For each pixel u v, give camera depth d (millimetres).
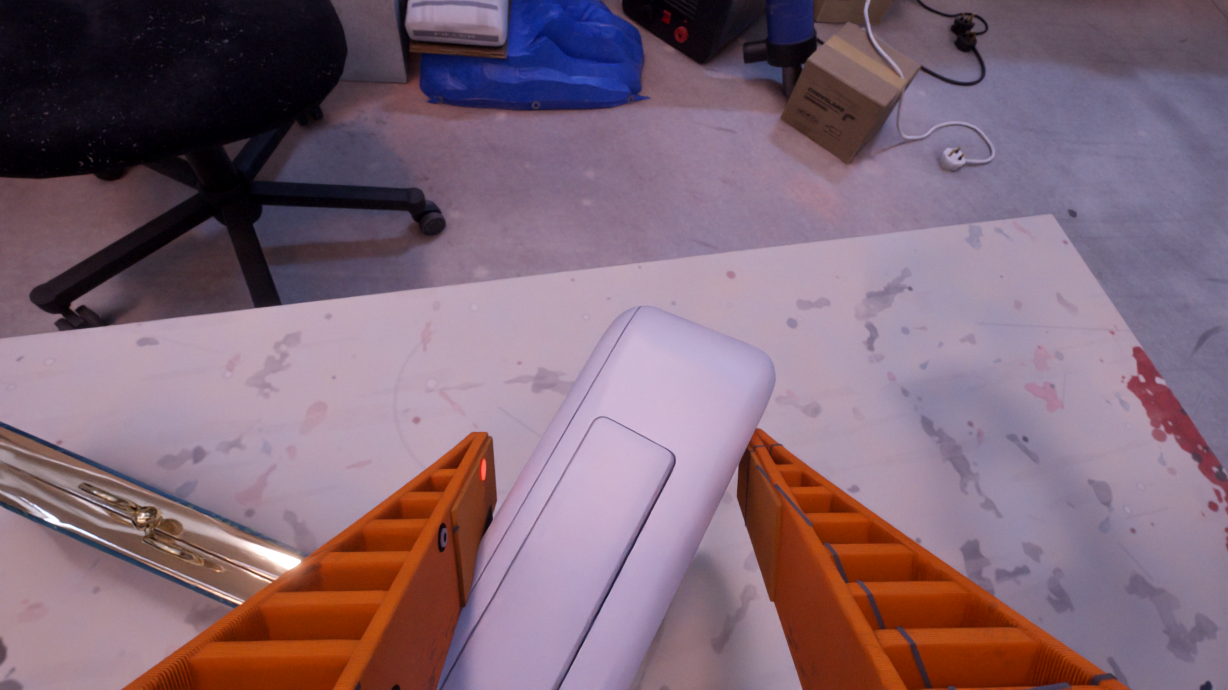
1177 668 293
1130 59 1894
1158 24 2020
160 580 244
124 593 240
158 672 73
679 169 1383
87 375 275
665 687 255
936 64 1722
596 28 1376
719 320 342
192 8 721
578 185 1315
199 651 77
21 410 264
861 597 88
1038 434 341
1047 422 346
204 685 78
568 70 1360
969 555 302
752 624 271
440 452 284
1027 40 1852
